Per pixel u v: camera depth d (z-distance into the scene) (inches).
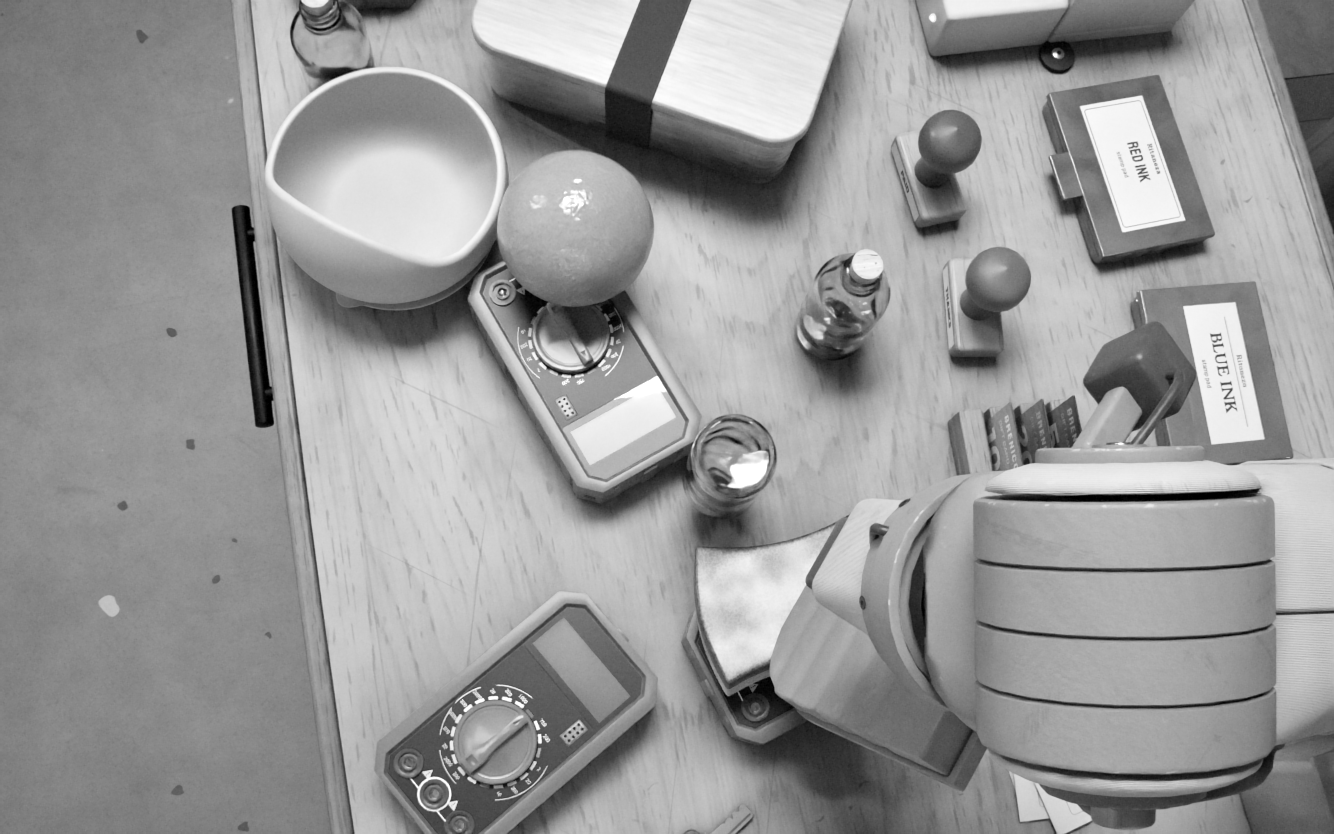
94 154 65.27
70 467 61.74
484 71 29.58
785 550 25.45
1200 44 31.37
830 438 28.37
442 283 26.54
